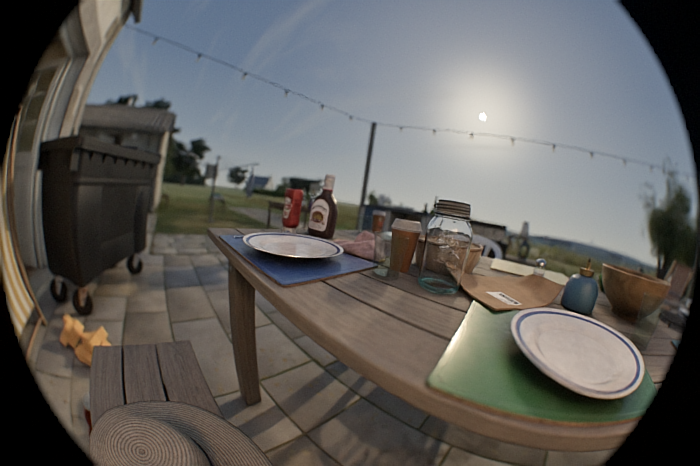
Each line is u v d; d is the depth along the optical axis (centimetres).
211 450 16.4
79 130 188.0
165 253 203.7
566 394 8.3
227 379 74.8
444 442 52.2
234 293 58.2
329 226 78.2
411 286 41.4
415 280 45.6
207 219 485.9
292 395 76.9
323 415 68.2
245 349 62.1
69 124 59.3
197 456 10.9
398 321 26.9
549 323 21.4
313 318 25.0
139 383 22.2
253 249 48.2
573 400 7.1
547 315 23.1
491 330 23.4
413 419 67.8
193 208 645.6
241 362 61.1
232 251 45.2
